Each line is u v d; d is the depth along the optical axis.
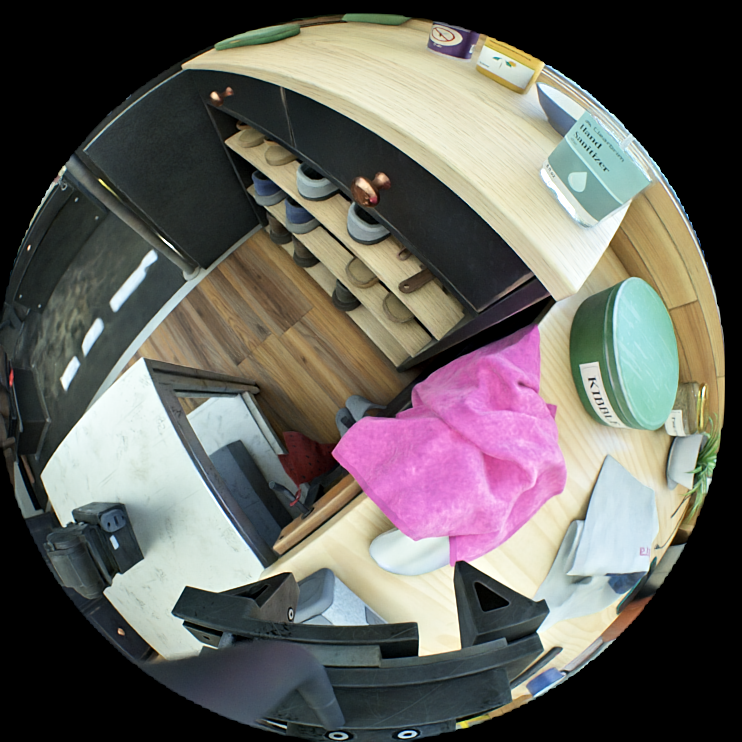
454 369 0.427
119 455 0.326
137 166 0.377
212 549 0.324
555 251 0.154
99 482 0.320
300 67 0.161
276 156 0.446
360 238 0.439
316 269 0.882
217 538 0.326
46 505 0.785
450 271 0.284
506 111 0.164
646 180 0.071
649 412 0.225
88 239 0.894
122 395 0.332
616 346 0.227
